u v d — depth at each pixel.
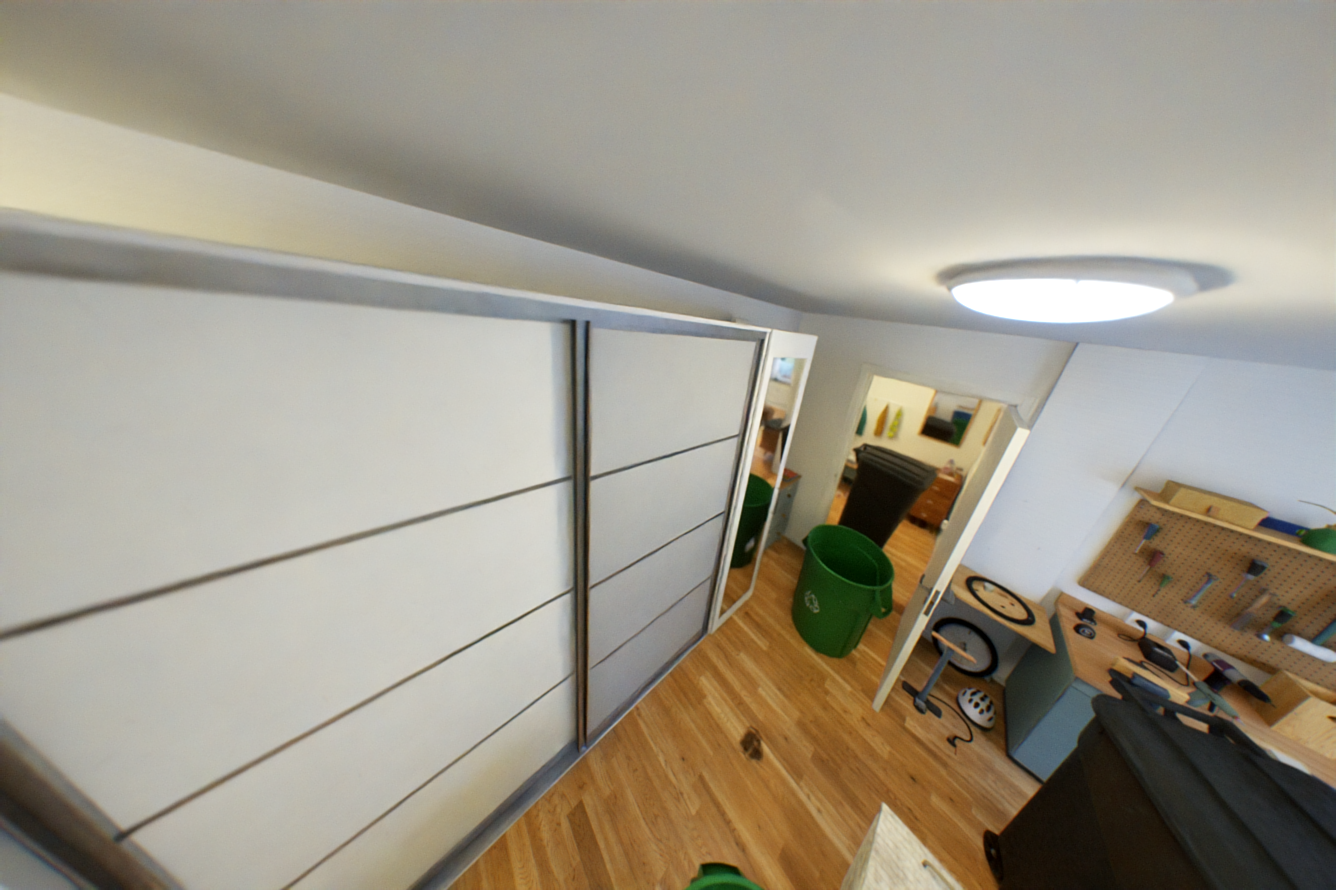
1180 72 0.184
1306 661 1.372
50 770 0.475
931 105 0.238
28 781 0.469
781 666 2.073
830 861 1.334
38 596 0.428
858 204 0.430
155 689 0.527
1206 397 1.471
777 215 0.521
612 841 1.296
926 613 1.616
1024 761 1.687
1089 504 1.743
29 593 0.423
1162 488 1.595
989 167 0.302
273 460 0.539
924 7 0.171
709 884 0.816
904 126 0.265
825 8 0.180
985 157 0.288
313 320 0.521
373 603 0.715
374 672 0.763
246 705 0.616
